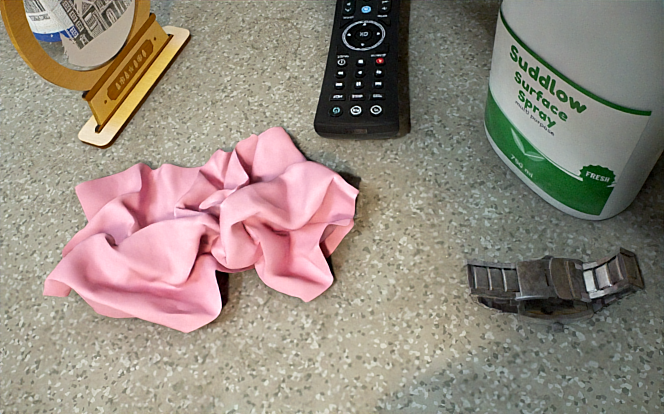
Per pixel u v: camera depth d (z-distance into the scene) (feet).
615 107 0.820
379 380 0.981
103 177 1.307
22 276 1.194
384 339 1.018
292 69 1.408
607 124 0.852
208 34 1.520
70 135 1.392
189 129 1.349
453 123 1.252
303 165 1.091
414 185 1.181
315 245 1.036
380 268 1.092
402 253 1.102
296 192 1.089
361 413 0.957
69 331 1.112
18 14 1.082
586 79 0.827
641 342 0.955
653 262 1.025
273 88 1.382
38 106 1.463
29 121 1.438
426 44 1.390
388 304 1.051
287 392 0.992
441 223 1.125
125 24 1.344
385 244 1.118
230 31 1.514
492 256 1.073
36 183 1.325
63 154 1.362
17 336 1.122
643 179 0.983
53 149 1.375
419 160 1.212
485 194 1.146
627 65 0.774
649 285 1.004
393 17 1.349
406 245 1.110
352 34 1.330
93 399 1.033
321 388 0.987
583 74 0.827
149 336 1.083
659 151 0.914
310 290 1.056
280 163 1.204
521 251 1.071
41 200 1.296
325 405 0.971
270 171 1.198
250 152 1.222
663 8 0.719
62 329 1.116
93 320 1.117
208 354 1.048
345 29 1.346
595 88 0.824
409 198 1.166
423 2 1.471
